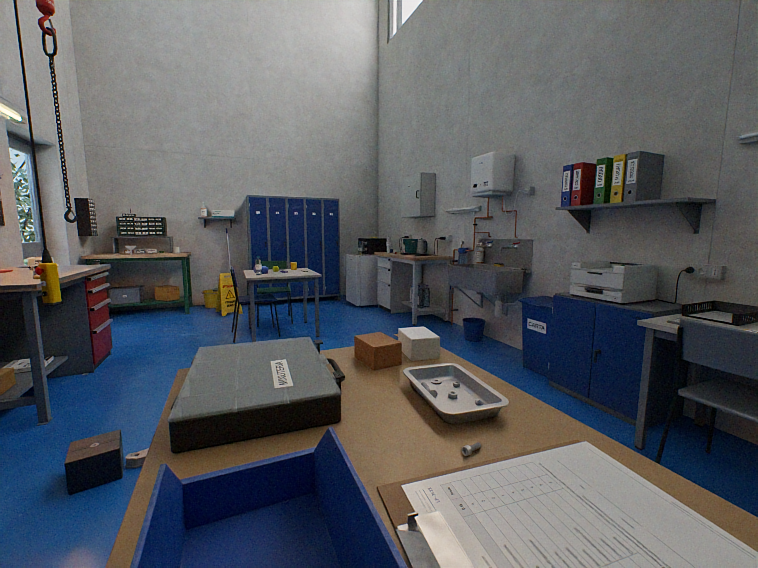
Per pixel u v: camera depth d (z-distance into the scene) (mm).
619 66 2617
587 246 2923
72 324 2951
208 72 5527
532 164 3403
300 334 4203
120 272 5387
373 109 6652
